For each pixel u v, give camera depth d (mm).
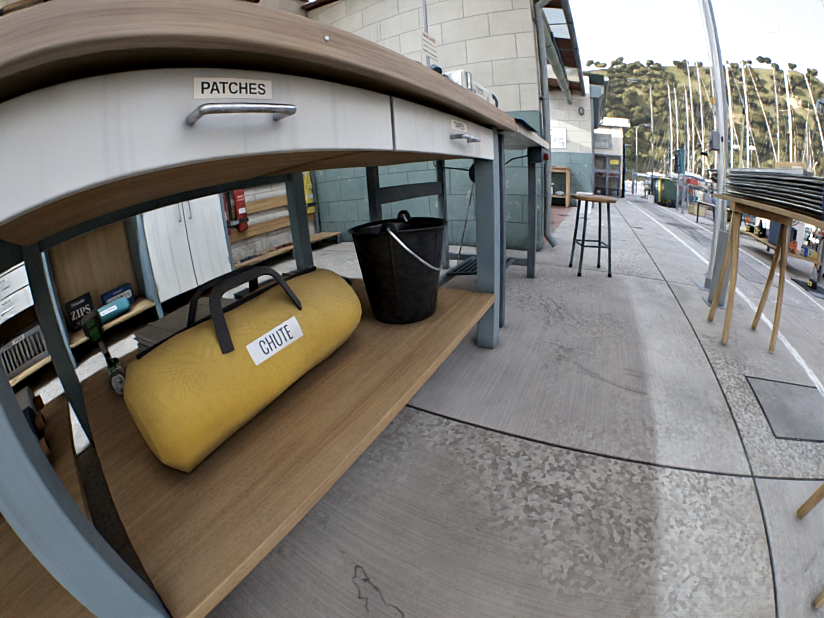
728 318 1060
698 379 923
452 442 830
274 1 2326
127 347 1444
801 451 490
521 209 2629
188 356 456
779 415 647
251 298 644
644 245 2938
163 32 132
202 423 442
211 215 2031
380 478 730
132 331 1673
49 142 102
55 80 94
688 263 2317
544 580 468
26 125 74
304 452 522
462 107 633
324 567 515
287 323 633
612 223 4311
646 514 541
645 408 849
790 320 1201
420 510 644
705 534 443
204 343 489
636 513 551
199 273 2022
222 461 487
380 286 929
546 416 886
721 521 452
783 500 405
